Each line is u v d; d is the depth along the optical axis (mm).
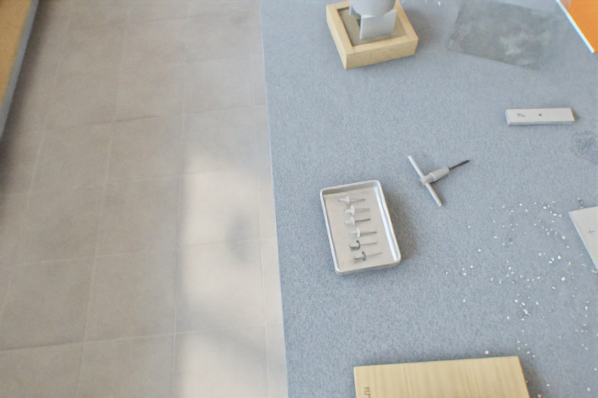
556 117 669
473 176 639
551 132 666
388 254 589
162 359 1369
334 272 585
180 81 1905
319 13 819
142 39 2042
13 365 1389
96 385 1345
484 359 507
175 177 1677
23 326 1445
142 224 1593
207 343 1383
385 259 586
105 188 1674
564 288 557
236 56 1955
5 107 1682
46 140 1800
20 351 1408
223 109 1817
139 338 1403
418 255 589
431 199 626
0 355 1406
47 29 2114
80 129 1816
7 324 1451
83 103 1881
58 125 1833
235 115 1799
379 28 720
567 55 735
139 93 1887
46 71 1983
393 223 613
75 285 1500
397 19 757
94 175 1705
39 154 1769
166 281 1487
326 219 598
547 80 713
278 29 806
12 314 1466
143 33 2060
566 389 504
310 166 664
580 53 735
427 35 776
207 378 1335
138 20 2104
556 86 706
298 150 679
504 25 776
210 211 1600
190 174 1681
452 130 679
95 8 2164
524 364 518
